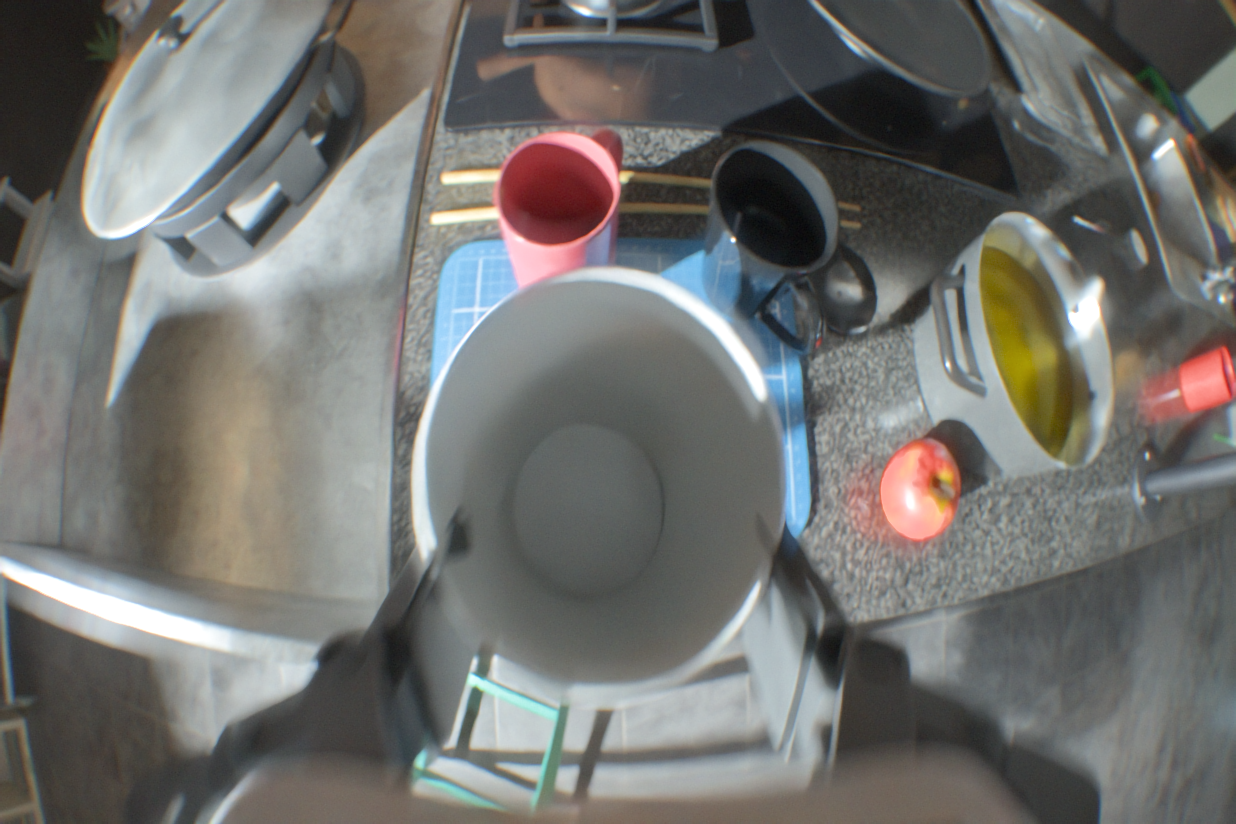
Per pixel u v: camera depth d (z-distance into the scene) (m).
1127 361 0.427
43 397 0.339
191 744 0.997
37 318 0.315
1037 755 0.053
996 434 0.311
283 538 0.415
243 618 0.249
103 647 0.991
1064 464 0.284
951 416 0.351
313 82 0.399
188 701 1.023
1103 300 0.437
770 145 0.286
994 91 0.477
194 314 0.442
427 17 0.535
